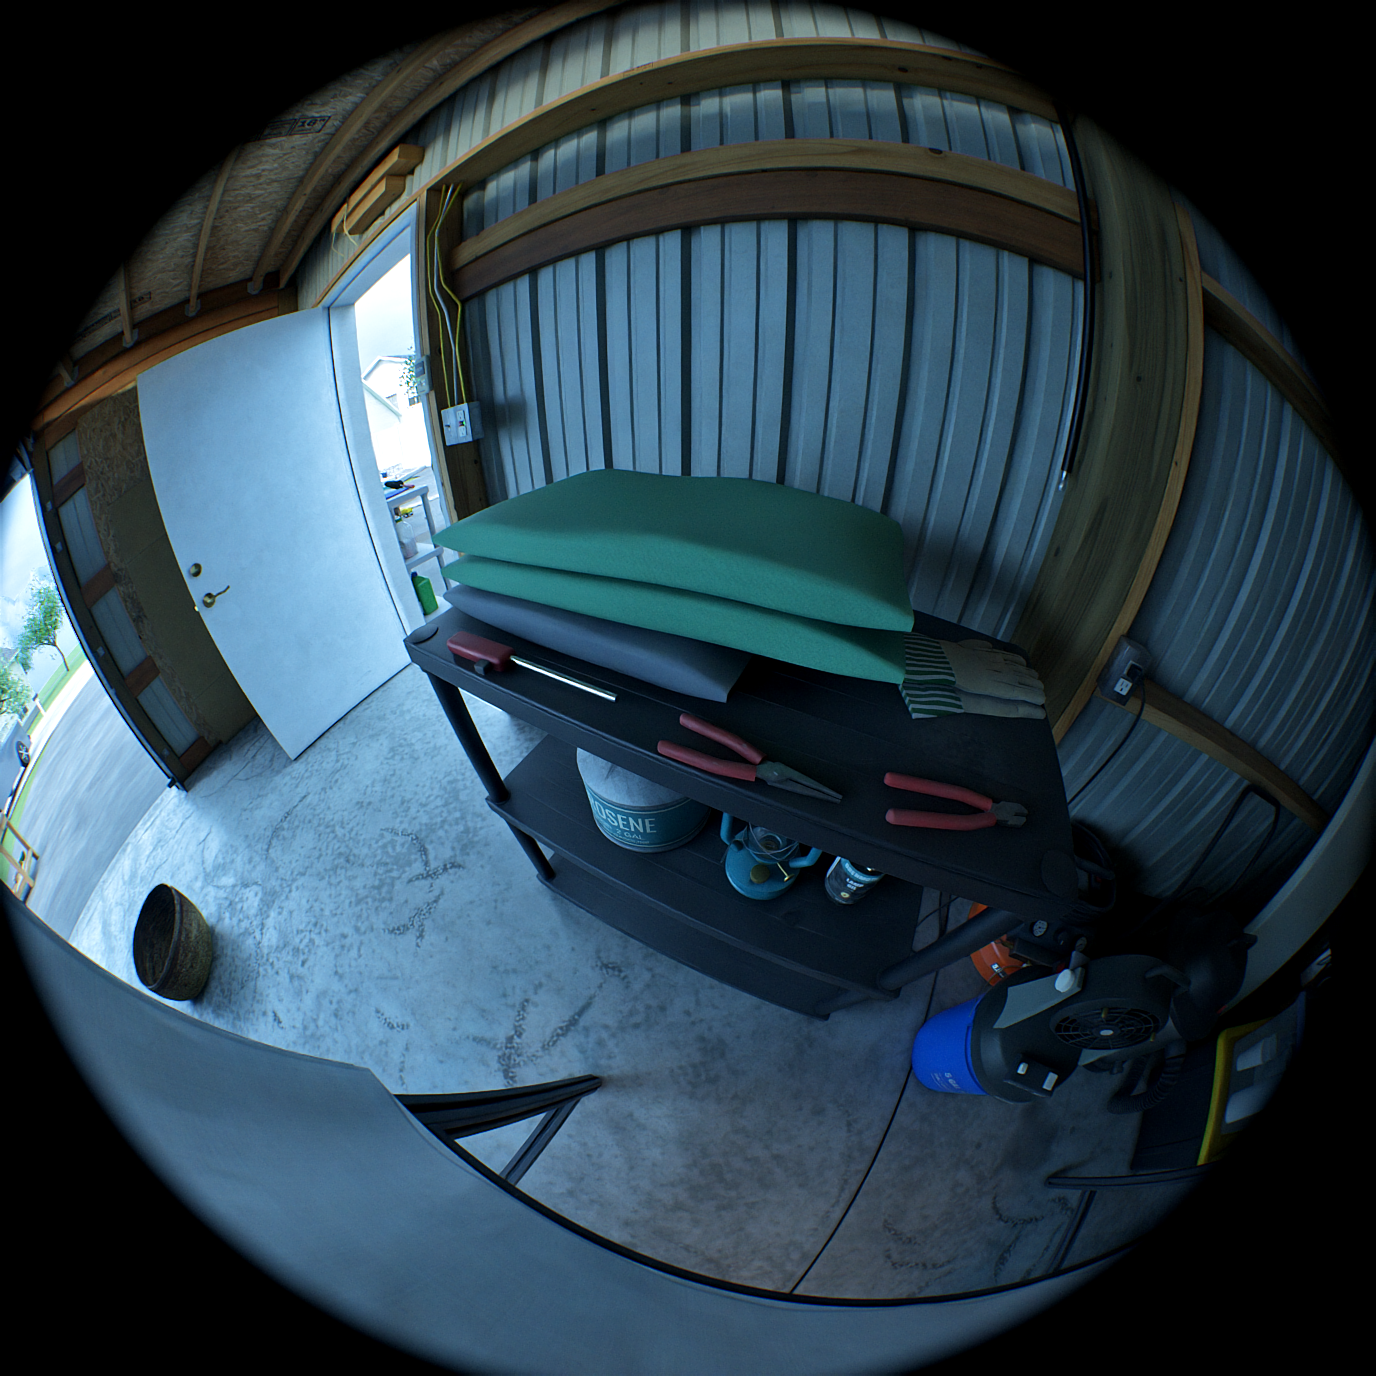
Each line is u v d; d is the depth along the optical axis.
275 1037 0.544
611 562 0.391
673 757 0.366
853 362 0.549
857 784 0.344
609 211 0.439
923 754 0.367
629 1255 0.092
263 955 0.747
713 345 0.637
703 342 0.640
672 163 0.315
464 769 1.493
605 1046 0.798
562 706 0.423
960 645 0.478
